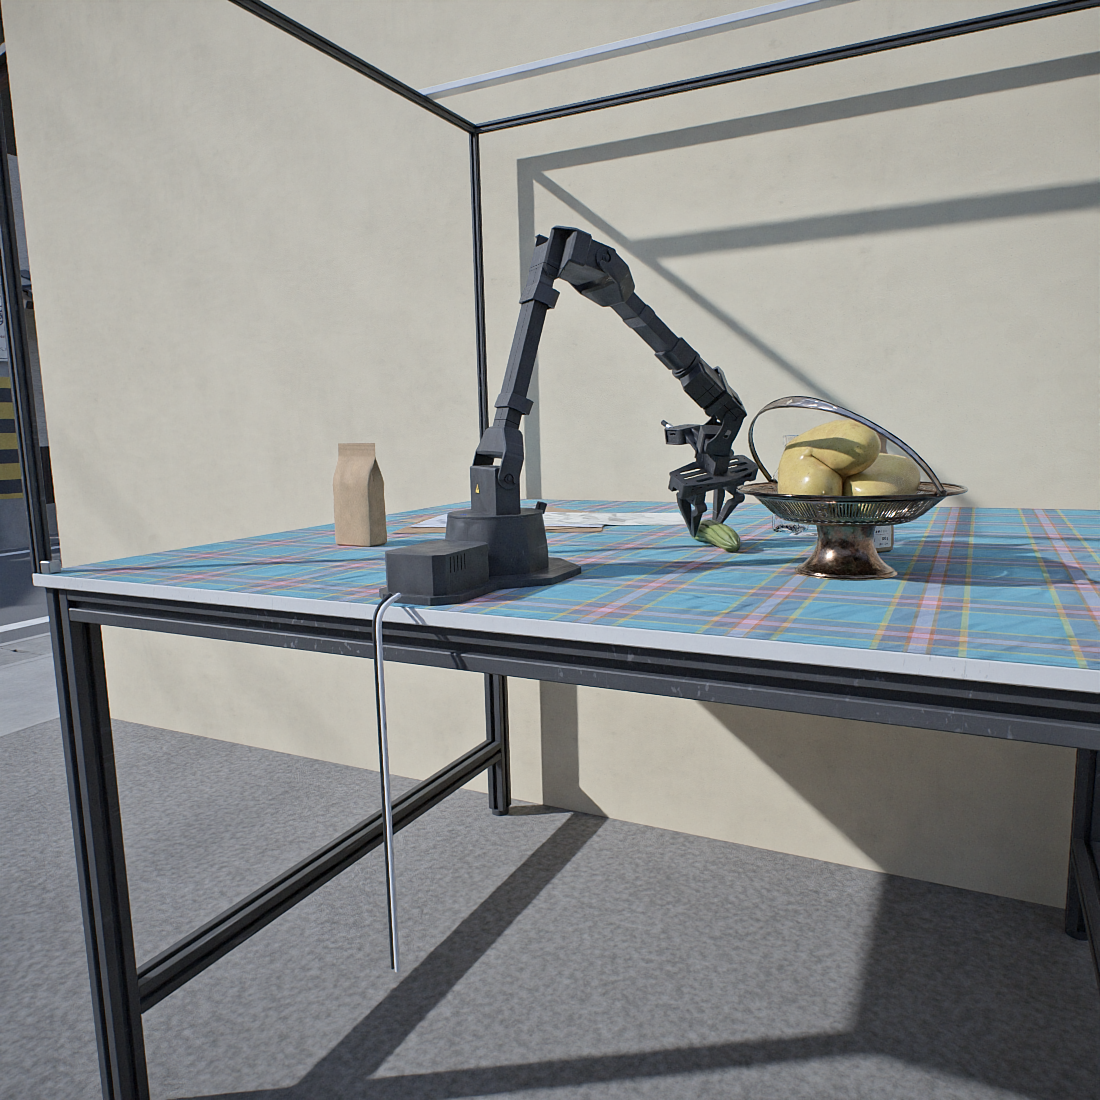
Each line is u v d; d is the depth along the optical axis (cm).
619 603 91.0
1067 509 170.4
